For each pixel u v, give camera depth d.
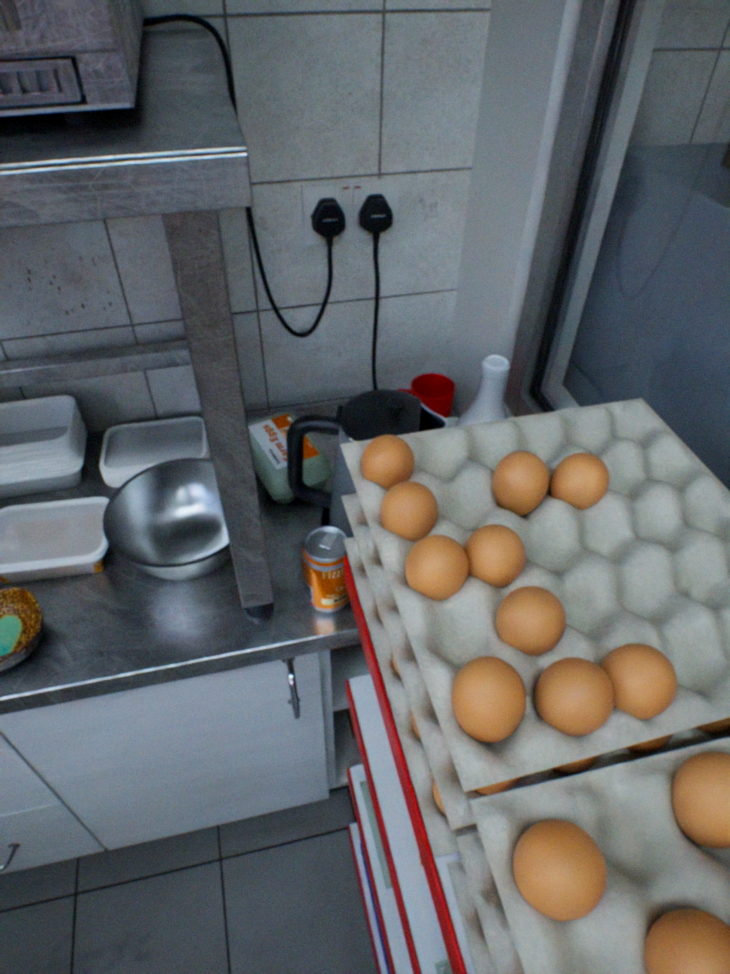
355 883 1.309
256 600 0.786
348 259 1.007
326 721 1.126
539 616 0.389
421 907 0.655
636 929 0.292
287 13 0.767
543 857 0.293
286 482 0.952
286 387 1.148
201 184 0.420
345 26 0.790
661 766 0.353
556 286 0.812
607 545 0.497
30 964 1.198
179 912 1.267
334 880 1.313
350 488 0.827
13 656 0.752
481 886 0.365
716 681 0.400
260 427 1.019
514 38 0.767
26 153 0.400
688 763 0.336
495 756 0.358
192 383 1.096
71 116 0.443
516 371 0.931
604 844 0.341
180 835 1.372
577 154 0.703
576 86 0.673
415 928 0.642
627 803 0.344
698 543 0.468
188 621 0.837
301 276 1.008
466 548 0.445
